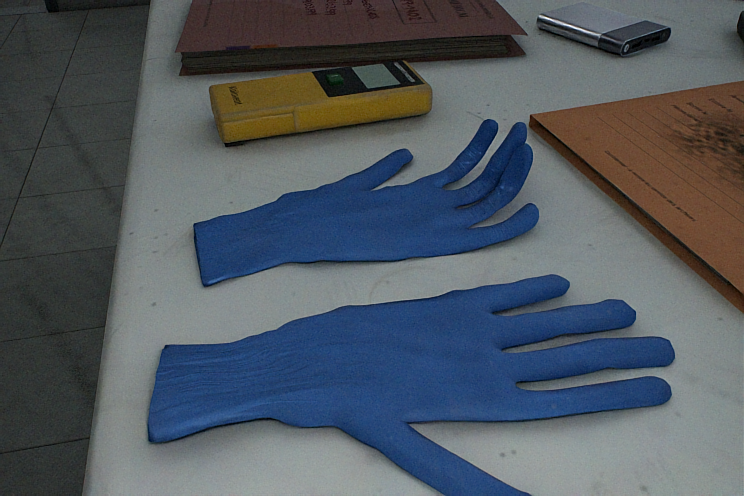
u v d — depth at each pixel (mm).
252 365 326
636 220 430
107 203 1892
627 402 305
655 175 454
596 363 323
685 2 790
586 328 342
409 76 552
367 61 656
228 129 510
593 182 468
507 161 434
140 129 550
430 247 403
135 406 315
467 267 394
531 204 420
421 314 348
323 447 294
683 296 370
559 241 413
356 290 379
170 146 523
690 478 278
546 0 806
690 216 414
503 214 438
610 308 347
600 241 413
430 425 303
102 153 2131
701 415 304
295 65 650
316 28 675
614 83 605
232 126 510
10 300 1562
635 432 298
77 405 1304
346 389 311
